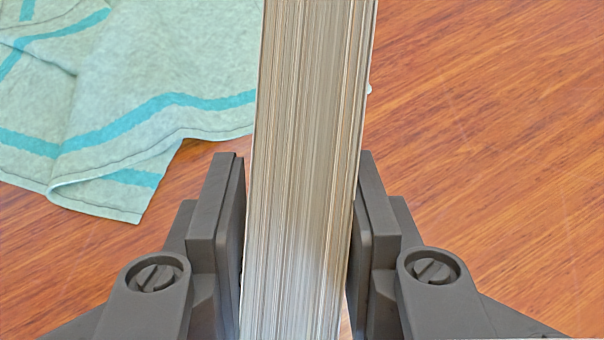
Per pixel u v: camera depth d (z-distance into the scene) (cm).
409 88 44.6
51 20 50.5
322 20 9.0
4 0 53.8
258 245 9.9
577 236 36.2
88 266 36.9
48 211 39.6
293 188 9.6
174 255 8.1
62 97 45.8
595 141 40.6
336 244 9.7
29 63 48.2
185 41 48.9
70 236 38.3
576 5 49.2
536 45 46.6
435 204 38.2
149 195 39.4
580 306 33.5
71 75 46.9
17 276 36.8
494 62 45.7
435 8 50.0
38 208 39.8
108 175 40.6
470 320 6.7
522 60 45.7
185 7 51.6
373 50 47.3
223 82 45.7
